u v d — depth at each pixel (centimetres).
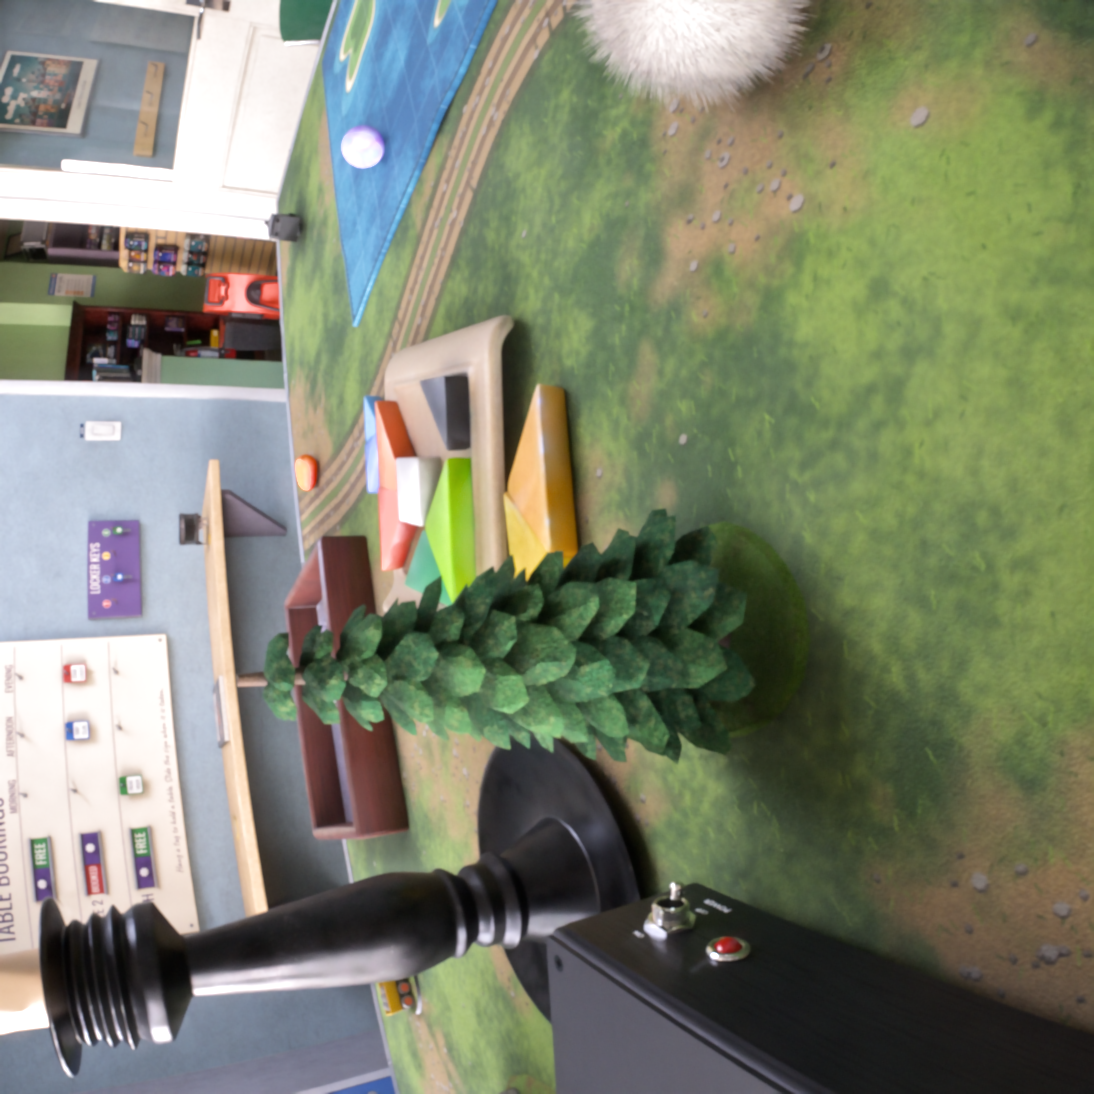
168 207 272.3
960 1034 14.1
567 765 33.8
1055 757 15.8
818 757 22.3
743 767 25.2
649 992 18.1
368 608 60.8
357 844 70.9
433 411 40.1
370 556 62.1
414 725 19.5
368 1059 157.6
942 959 18.1
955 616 18.2
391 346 56.5
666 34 19.8
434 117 47.1
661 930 21.1
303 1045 178.6
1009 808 16.8
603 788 32.7
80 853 170.6
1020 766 16.6
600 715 21.1
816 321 21.8
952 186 17.4
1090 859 14.8
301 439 86.4
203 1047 166.8
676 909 21.3
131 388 231.1
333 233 73.7
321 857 203.6
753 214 23.8
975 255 17.1
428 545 42.6
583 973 20.2
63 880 166.4
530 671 19.7
